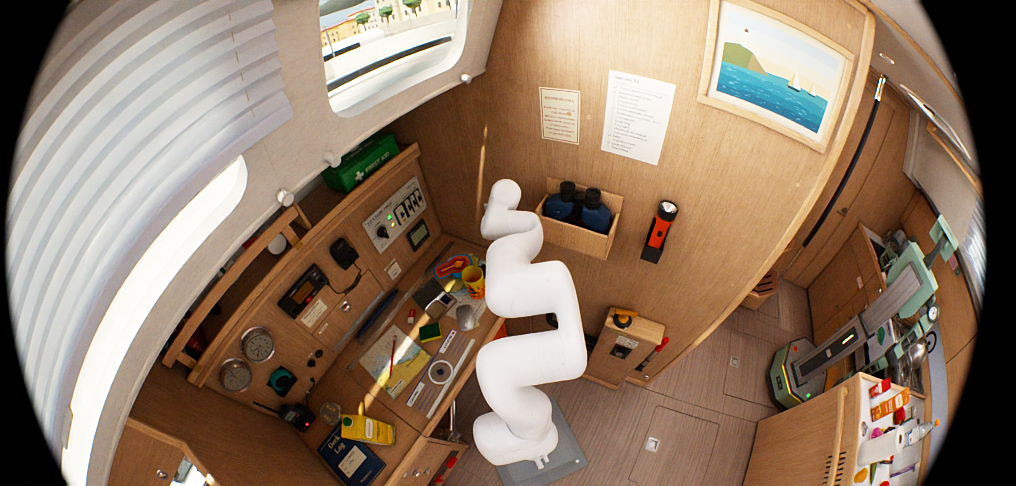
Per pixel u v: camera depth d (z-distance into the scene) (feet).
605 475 3.812
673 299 2.885
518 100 2.249
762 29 0.830
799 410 2.406
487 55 2.039
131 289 0.608
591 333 4.404
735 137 1.448
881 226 2.370
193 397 1.237
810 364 2.867
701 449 3.637
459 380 2.860
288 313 2.380
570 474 3.951
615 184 2.346
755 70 1.046
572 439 4.383
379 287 3.621
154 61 0.221
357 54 2.897
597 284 3.451
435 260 4.151
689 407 4.303
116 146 0.217
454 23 4.052
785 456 2.107
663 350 3.678
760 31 0.849
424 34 3.653
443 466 3.612
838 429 1.202
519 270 1.461
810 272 4.787
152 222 0.407
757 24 0.831
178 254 0.643
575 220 2.866
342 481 2.110
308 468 1.913
